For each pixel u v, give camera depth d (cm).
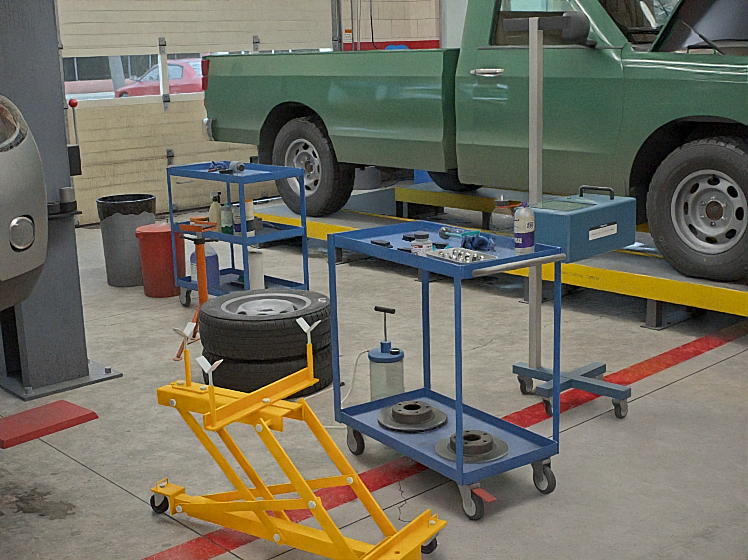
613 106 550.3
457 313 315.2
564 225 390.2
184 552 316.8
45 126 458.2
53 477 376.8
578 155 573.3
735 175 509.0
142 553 317.2
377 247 347.6
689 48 545.5
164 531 331.6
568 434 403.4
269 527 313.5
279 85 762.3
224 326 445.1
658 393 446.7
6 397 467.9
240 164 599.9
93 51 910.5
